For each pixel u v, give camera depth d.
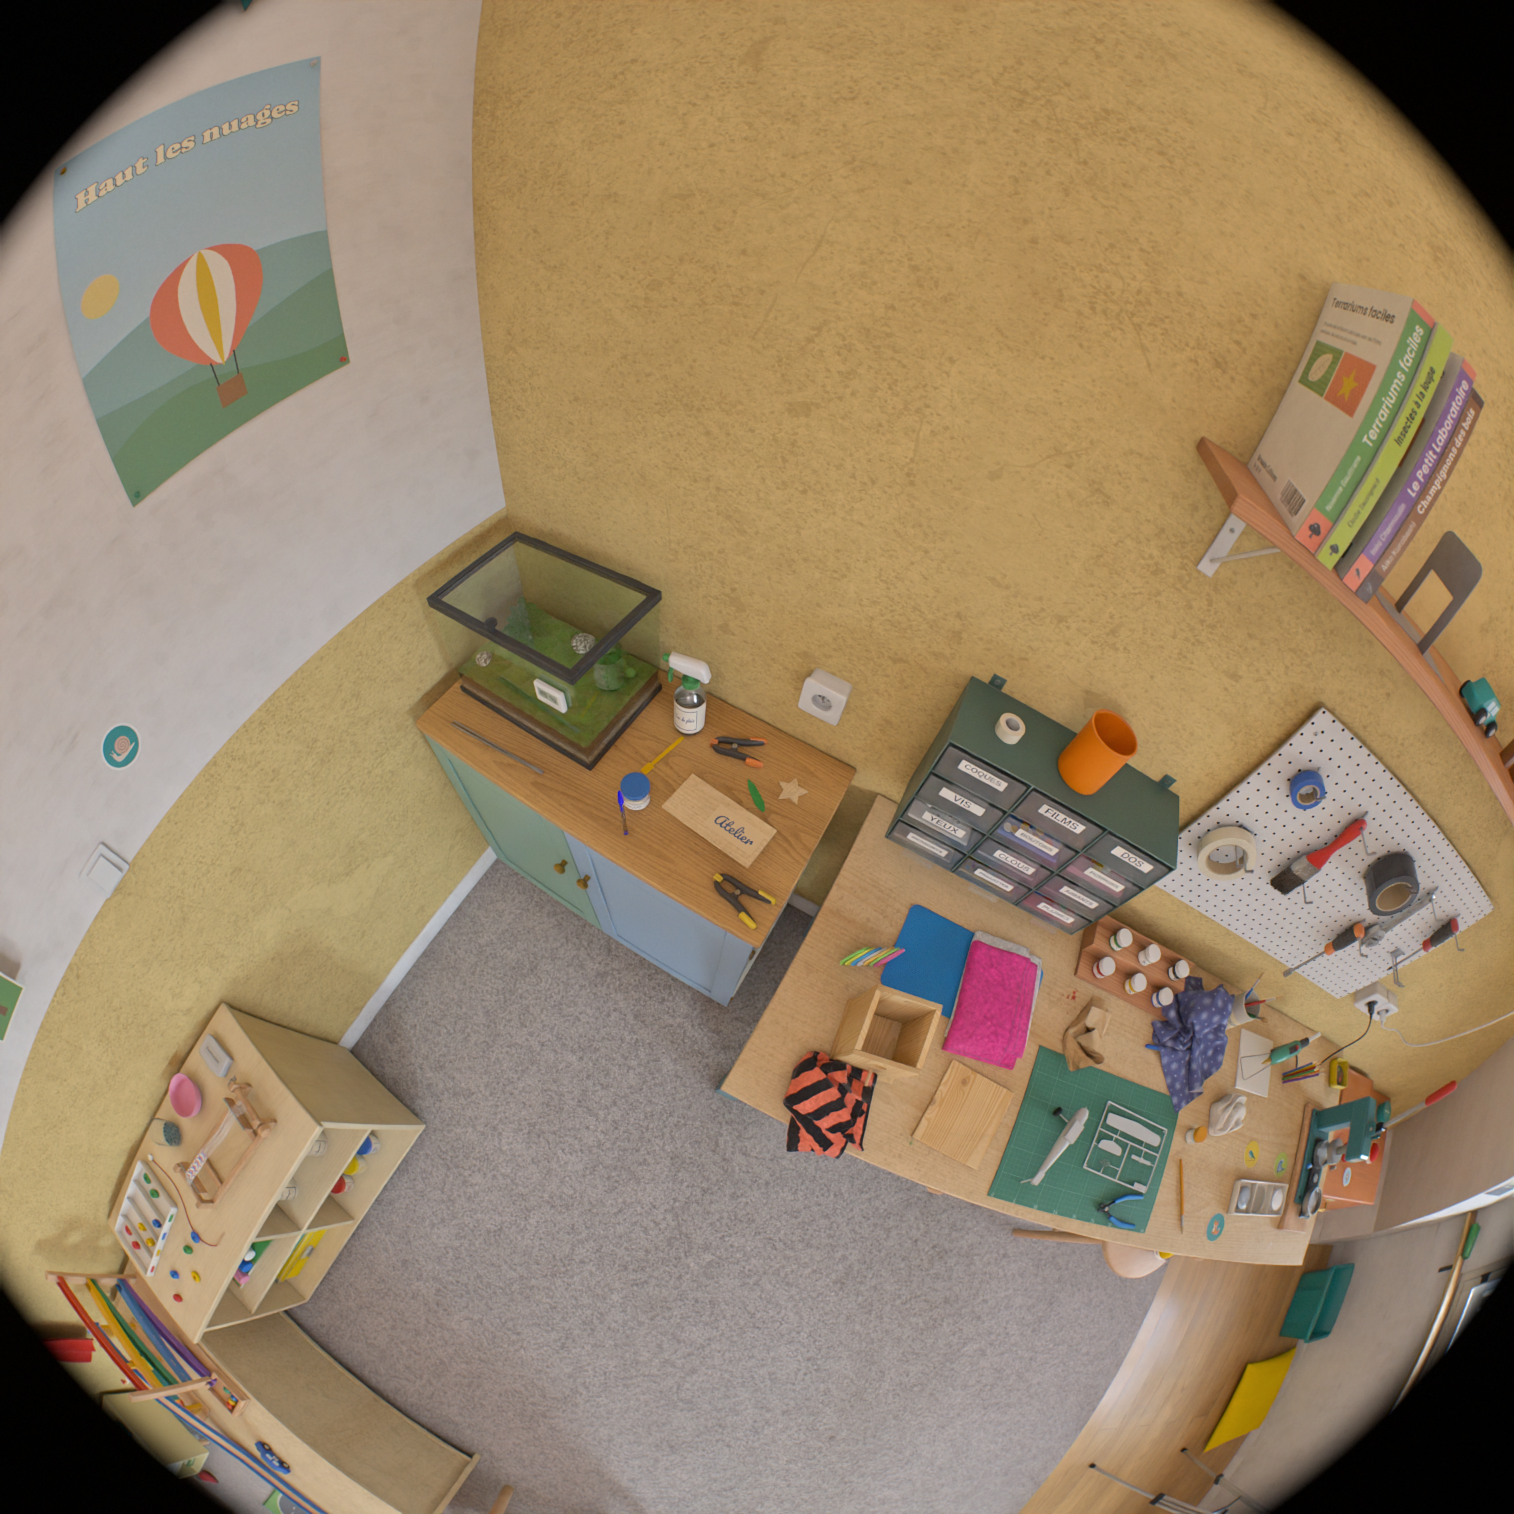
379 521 0.819
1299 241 0.180
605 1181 1.238
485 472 0.990
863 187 0.401
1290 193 0.142
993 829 0.839
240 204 0.240
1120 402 0.451
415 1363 0.752
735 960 1.072
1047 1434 0.675
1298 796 0.561
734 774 1.106
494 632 0.892
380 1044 1.338
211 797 0.690
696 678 1.021
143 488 0.377
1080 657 0.711
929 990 0.935
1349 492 0.232
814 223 0.459
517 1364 0.842
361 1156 1.078
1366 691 0.442
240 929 0.826
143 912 0.574
